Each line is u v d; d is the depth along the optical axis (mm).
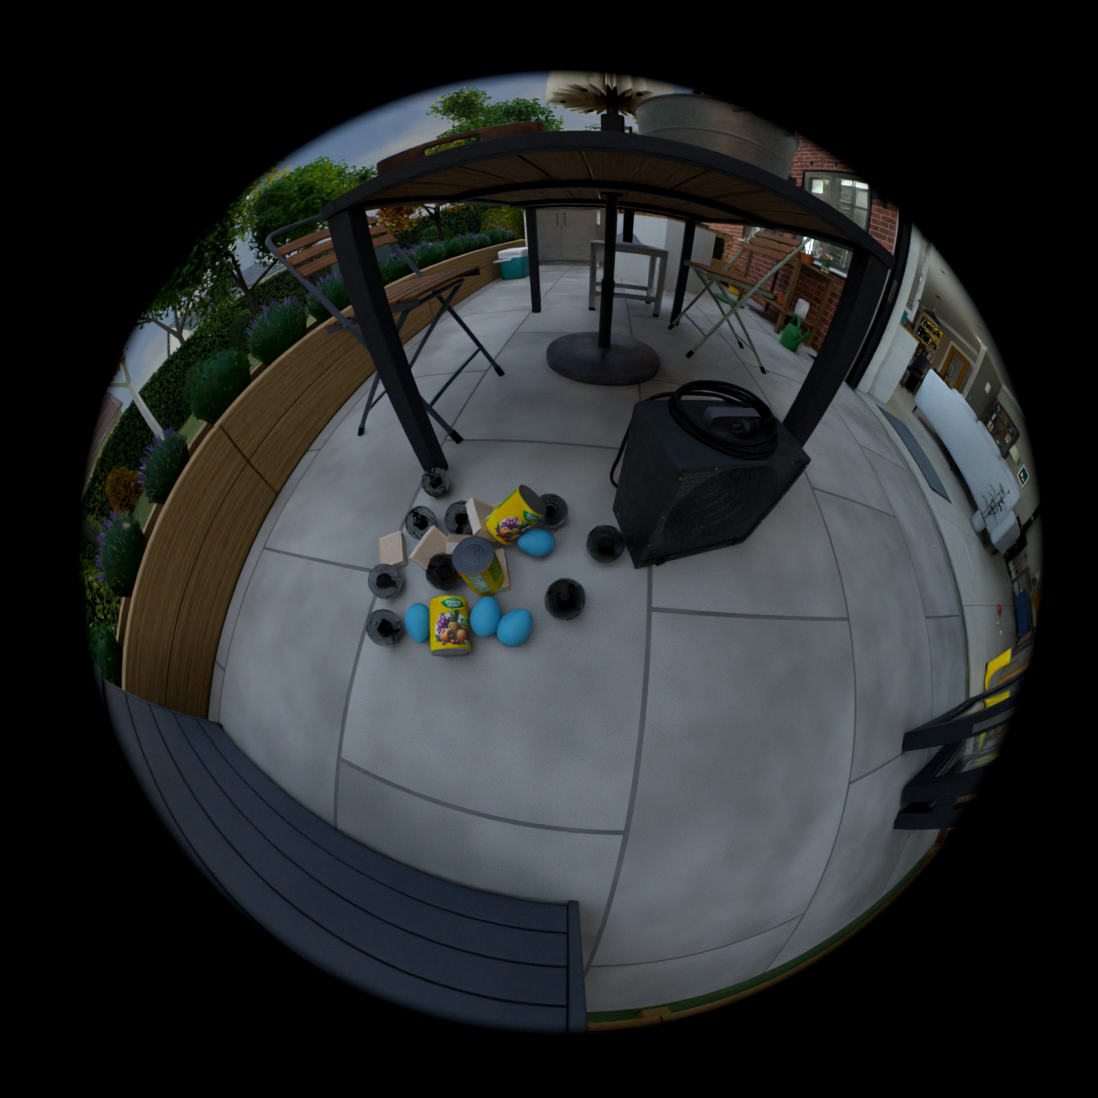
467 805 399
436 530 612
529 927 195
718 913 220
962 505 805
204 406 400
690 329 1345
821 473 779
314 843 222
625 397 924
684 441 383
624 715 483
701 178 155
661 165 143
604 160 158
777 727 440
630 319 1367
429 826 368
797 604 565
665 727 468
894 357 904
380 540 638
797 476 426
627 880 312
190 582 398
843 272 773
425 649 544
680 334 1281
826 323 1283
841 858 195
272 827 180
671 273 1783
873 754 340
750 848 309
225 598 553
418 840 348
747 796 377
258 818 172
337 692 488
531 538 594
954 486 913
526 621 518
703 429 364
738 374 1077
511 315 1420
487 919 201
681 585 601
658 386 968
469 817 386
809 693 463
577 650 544
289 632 545
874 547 632
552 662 534
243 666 482
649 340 1201
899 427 1127
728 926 183
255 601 581
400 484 755
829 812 300
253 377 683
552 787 421
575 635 558
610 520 680
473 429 852
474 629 522
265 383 574
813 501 715
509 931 178
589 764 442
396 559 613
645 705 491
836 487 750
